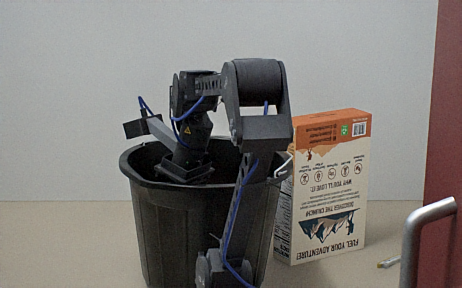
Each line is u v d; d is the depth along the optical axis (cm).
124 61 258.8
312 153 225.9
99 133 263.0
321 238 232.8
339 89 263.7
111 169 265.6
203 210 198.6
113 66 259.0
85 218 255.3
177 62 259.6
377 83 263.9
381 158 268.9
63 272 224.4
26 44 256.4
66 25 255.8
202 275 180.4
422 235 147.0
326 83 263.1
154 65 259.5
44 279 220.8
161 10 256.2
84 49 257.5
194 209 198.7
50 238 242.6
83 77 259.2
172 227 201.5
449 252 134.7
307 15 258.5
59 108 260.8
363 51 261.6
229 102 157.4
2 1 253.5
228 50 259.6
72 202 265.9
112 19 256.0
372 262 232.8
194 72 192.4
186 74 193.3
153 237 205.3
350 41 260.8
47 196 266.4
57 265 227.9
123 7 255.5
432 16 260.4
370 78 263.4
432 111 142.3
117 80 259.9
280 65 158.6
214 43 259.0
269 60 159.0
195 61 259.8
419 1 259.2
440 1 138.8
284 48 260.3
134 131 207.7
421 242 147.5
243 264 181.3
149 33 257.4
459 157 130.6
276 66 157.9
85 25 256.0
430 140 143.2
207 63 260.1
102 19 255.9
